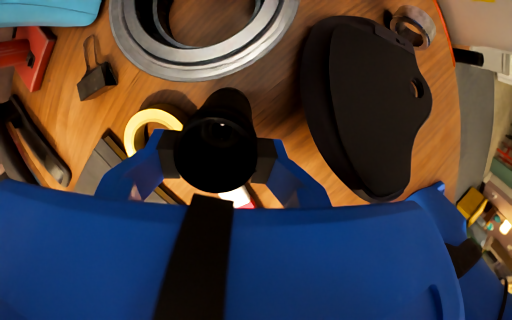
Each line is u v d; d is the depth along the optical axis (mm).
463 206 1594
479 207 1353
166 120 109
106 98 108
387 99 84
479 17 81
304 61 97
